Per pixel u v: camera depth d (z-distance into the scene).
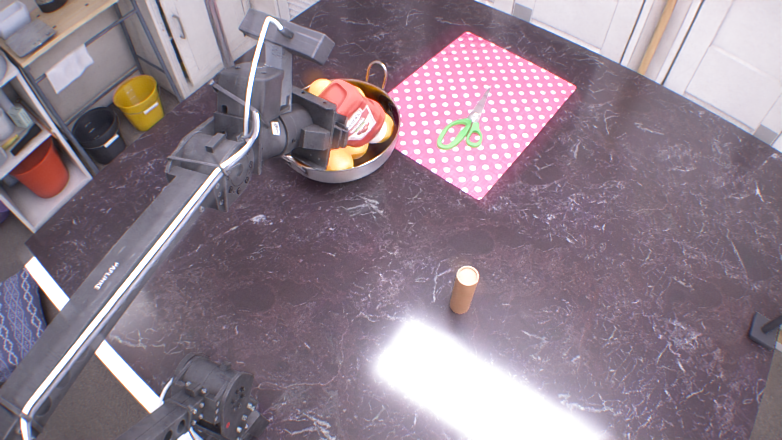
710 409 0.754
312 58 0.508
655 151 1.075
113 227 0.940
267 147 0.568
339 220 0.958
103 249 0.911
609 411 0.760
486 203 0.985
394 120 1.043
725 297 0.873
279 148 0.589
